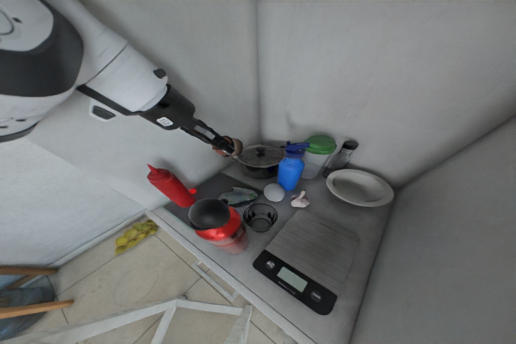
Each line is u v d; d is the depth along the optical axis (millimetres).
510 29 217
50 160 737
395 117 364
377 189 444
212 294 917
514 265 143
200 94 365
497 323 129
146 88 179
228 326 814
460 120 310
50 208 839
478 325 138
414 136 371
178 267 1029
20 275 912
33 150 681
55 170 769
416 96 318
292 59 388
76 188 875
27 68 94
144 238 1173
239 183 534
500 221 178
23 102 106
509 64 237
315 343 260
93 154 280
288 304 291
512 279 138
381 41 288
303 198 439
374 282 299
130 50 161
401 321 201
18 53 89
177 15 258
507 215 176
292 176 431
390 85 327
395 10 255
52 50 101
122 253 1101
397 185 494
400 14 256
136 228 1143
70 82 118
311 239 367
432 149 372
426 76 291
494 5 211
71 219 945
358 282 316
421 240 265
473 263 173
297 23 333
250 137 622
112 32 153
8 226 758
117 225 1201
